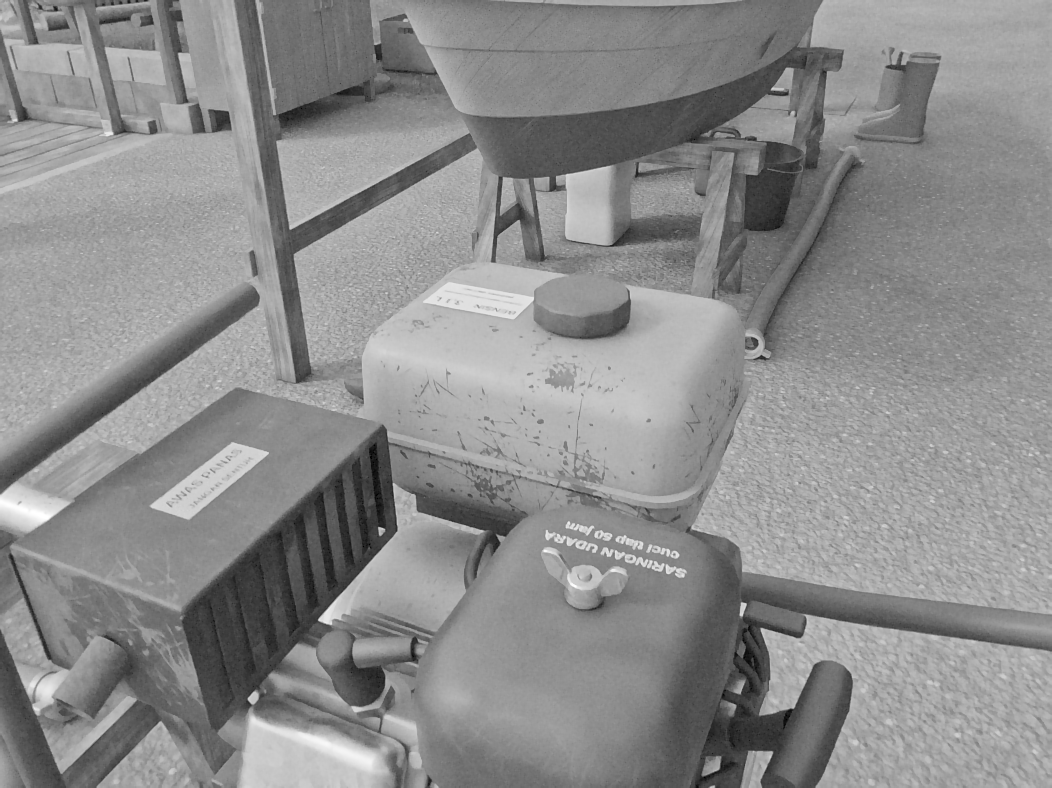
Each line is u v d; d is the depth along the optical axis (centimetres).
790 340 264.8
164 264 321.1
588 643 37.2
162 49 449.8
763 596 73.6
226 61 207.9
